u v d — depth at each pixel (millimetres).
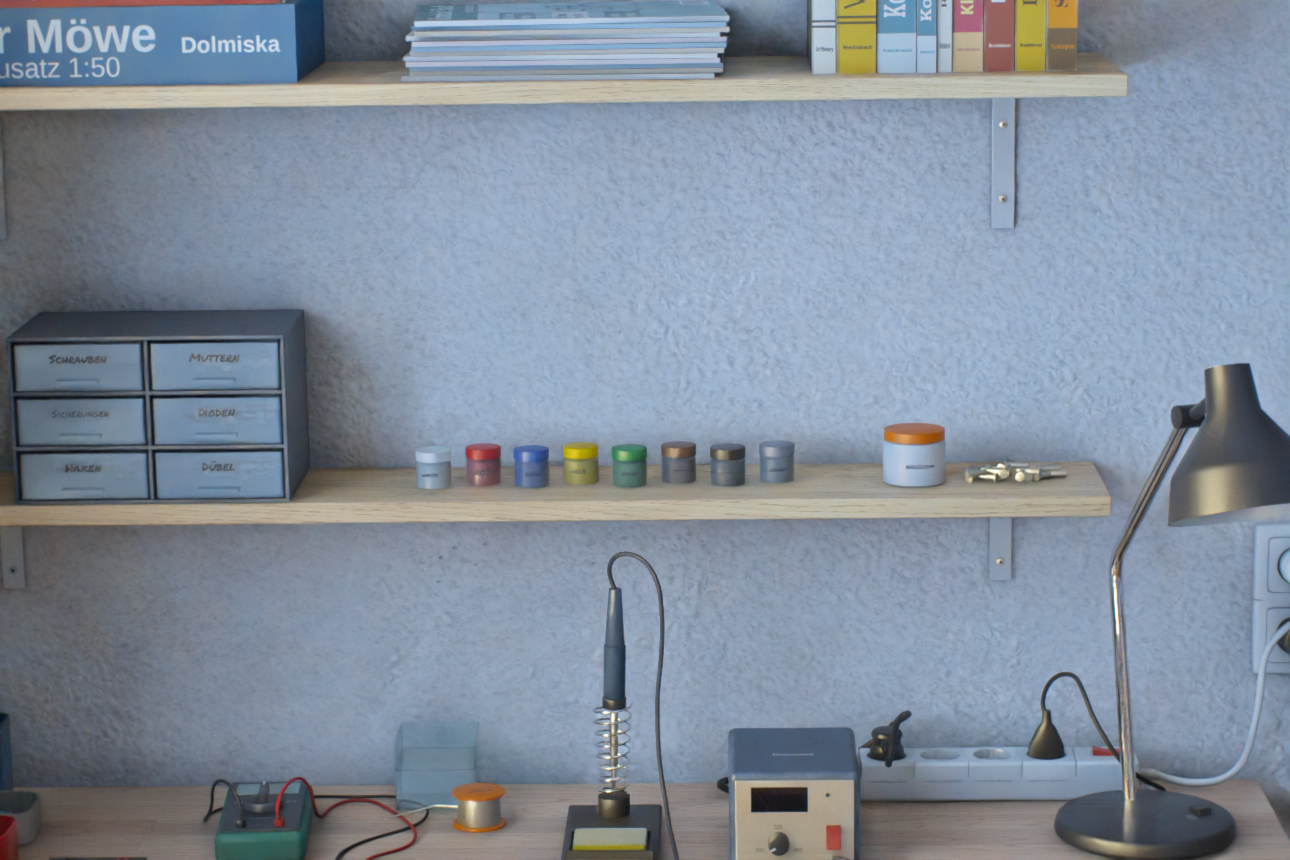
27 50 2909
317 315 3179
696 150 3138
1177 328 3161
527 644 3239
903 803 3165
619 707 3076
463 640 3240
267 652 3248
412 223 3159
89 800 3213
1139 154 3128
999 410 3181
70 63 2910
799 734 3070
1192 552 3204
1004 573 3208
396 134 3142
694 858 3013
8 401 3203
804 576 3219
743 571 3219
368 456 3205
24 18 2903
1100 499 3033
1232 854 3002
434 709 3255
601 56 2896
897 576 3216
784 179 3141
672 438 3194
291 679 3252
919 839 3057
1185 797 3098
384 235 3162
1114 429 3182
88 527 3227
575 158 3142
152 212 3163
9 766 3207
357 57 3128
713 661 3238
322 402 3196
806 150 3135
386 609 3236
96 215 3165
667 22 2894
